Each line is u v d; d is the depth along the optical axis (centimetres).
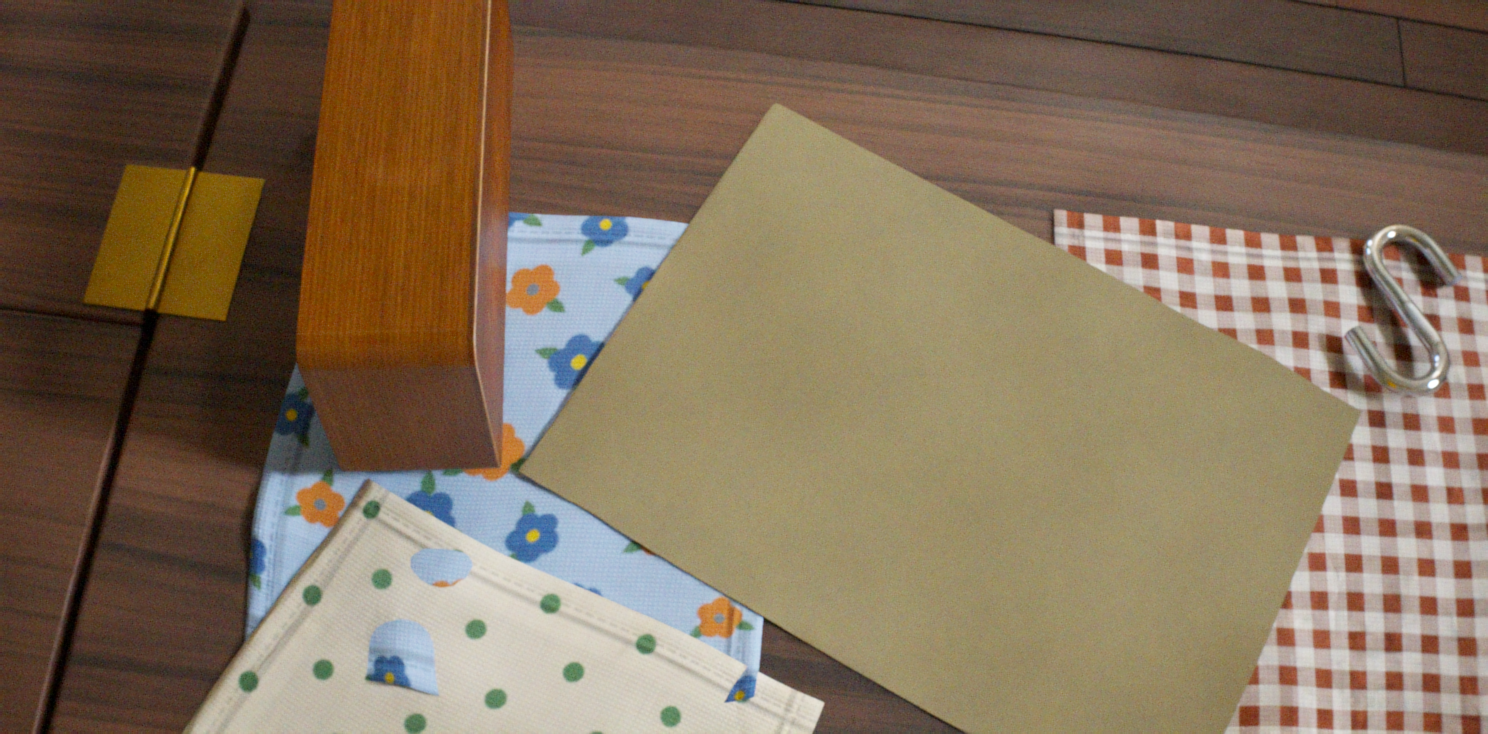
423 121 42.3
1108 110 52.5
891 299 49.1
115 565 44.5
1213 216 51.0
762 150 51.2
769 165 51.0
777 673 44.1
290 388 47.0
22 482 45.4
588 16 146.1
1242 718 43.8
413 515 44.9
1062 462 47.0
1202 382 48.1
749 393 47.5
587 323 48.3
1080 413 47.7
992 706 43.9
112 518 45.0
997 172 51.3
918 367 48.2
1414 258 50.6
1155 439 47.3
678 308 48.6
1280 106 145.2
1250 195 51.4
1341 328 49.3
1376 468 47.4
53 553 44.5
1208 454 47.2
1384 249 50.6
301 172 50.2
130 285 48.2
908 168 51.2
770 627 44.7
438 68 43.2
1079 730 43.6
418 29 43.9
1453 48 149.4
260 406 46.8
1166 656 44.6
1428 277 50.3
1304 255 50.3
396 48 43.5
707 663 43.8
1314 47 148.4
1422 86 147.2
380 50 43.5
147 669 43.2
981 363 48.3
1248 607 45.2
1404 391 47.4
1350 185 51.8
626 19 146.1
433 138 42.1
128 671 43.2
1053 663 44.4
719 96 52.1
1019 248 50.1
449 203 41.1
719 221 50.0
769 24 146.5
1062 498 46.5
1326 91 146.3
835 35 146.3
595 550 45.2
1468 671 44.6
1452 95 147.1
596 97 51.8
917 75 52.8
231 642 43.7
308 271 40.0
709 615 44.7
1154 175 51.6
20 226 49.0
